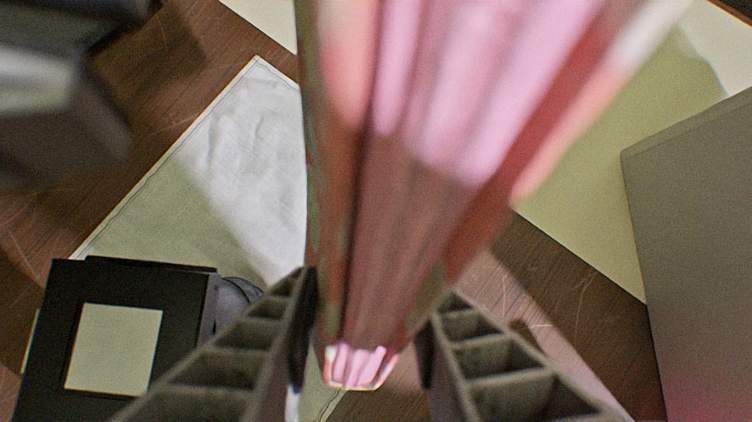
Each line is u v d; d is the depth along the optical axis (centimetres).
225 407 5.2
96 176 31.2
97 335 14.7
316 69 5.4
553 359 28.6
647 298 29.1
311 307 8.6
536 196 30.9
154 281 15.0
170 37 33.7
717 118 22.6
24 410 14.1
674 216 26.1
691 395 25.4
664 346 27.6
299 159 31.5
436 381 6.6
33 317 29.1
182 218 30.5
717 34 33.8
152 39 33.6
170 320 14.7
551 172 31.3
